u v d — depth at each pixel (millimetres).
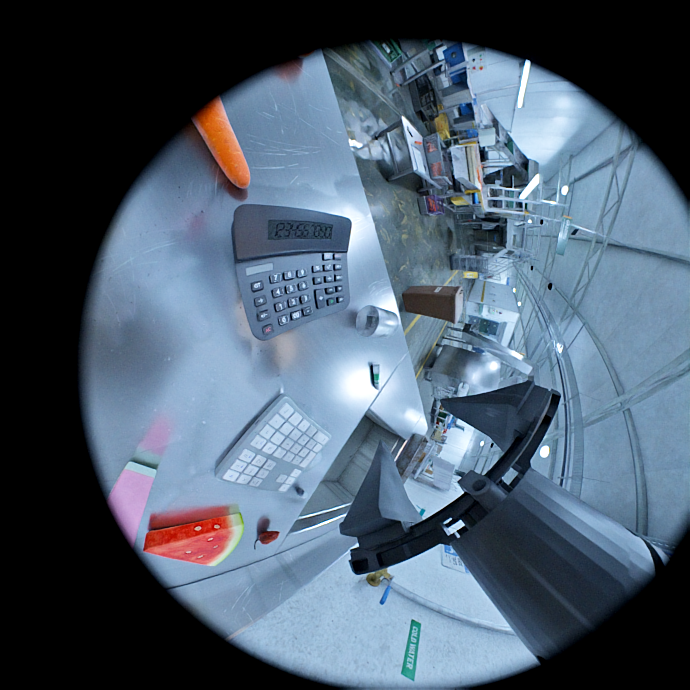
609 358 1187
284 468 114
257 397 92
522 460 51
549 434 2672
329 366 176
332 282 130
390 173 622
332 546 163
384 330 192
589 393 1786
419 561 210
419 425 741
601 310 1381
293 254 78
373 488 55
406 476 762
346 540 214
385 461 86
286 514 107
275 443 105
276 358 107
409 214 1189
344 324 179
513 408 59
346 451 546
